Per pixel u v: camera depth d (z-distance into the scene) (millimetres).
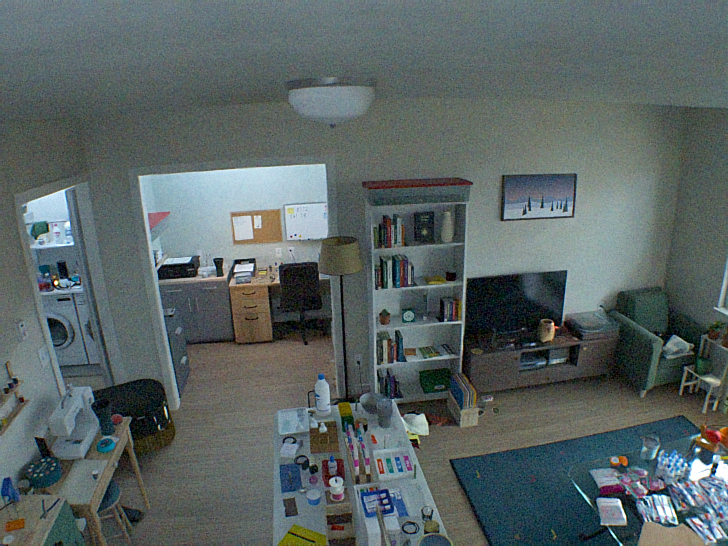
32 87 1075
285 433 2724
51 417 2413
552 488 3174
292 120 3690
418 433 3844
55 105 1808
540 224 4272
